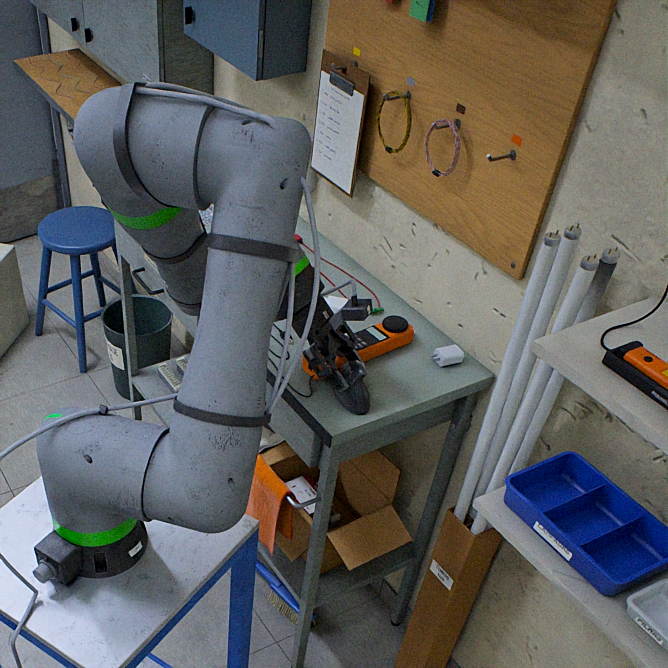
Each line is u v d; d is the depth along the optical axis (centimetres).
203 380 101.4
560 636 166.6
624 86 112.1
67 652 116.1
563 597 161.4
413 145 150.6
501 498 137.0
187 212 111.2
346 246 183.5
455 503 182.1
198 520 107.6
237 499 107.2
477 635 193.5
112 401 285.2
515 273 139.8
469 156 139.5
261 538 179.4
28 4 297.3
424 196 152.9
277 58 168.4
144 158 94.8
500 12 123.6
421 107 145.3
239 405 101.7
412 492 196.0
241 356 100.1
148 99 94.2
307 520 186.6
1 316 295.4
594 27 111.2
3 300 293.8
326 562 192.9
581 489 137.5
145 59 204.8
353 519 206.7
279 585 223.2
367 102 157.5
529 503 129.3
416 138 149.2
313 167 176.6
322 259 182.8
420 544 194.9
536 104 123.8
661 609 121.5
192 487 105.2
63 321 316.9
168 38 196.0
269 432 224.7
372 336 157.9
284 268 98.9
